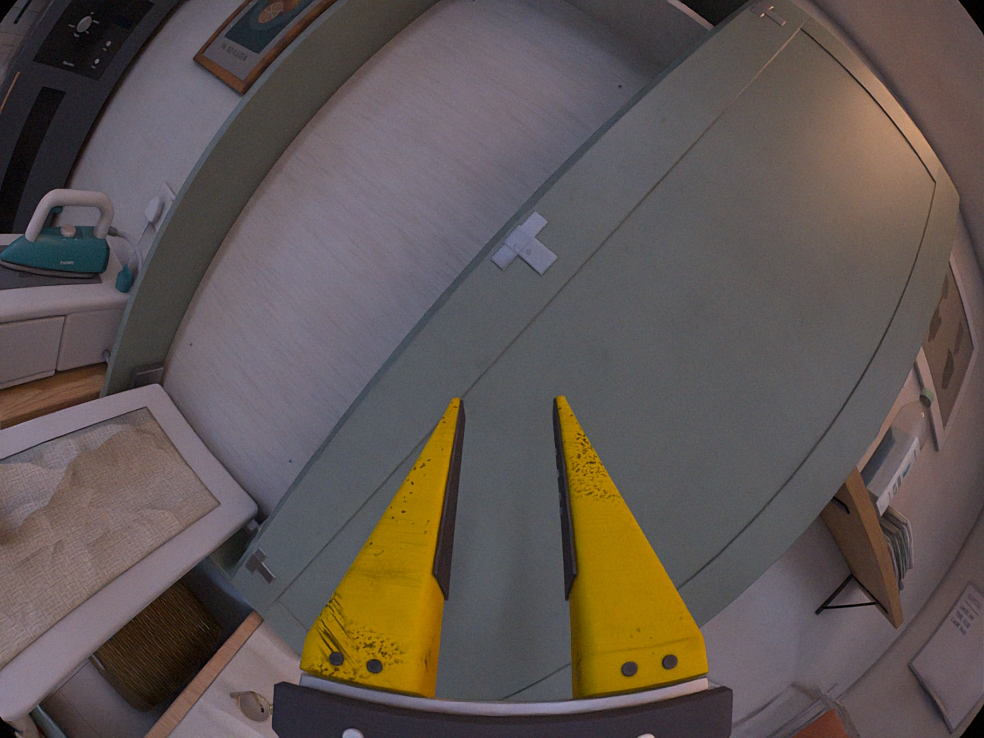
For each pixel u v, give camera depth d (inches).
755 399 12.34
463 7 18.47
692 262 12.58
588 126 19.34
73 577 8.19
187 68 20.92
